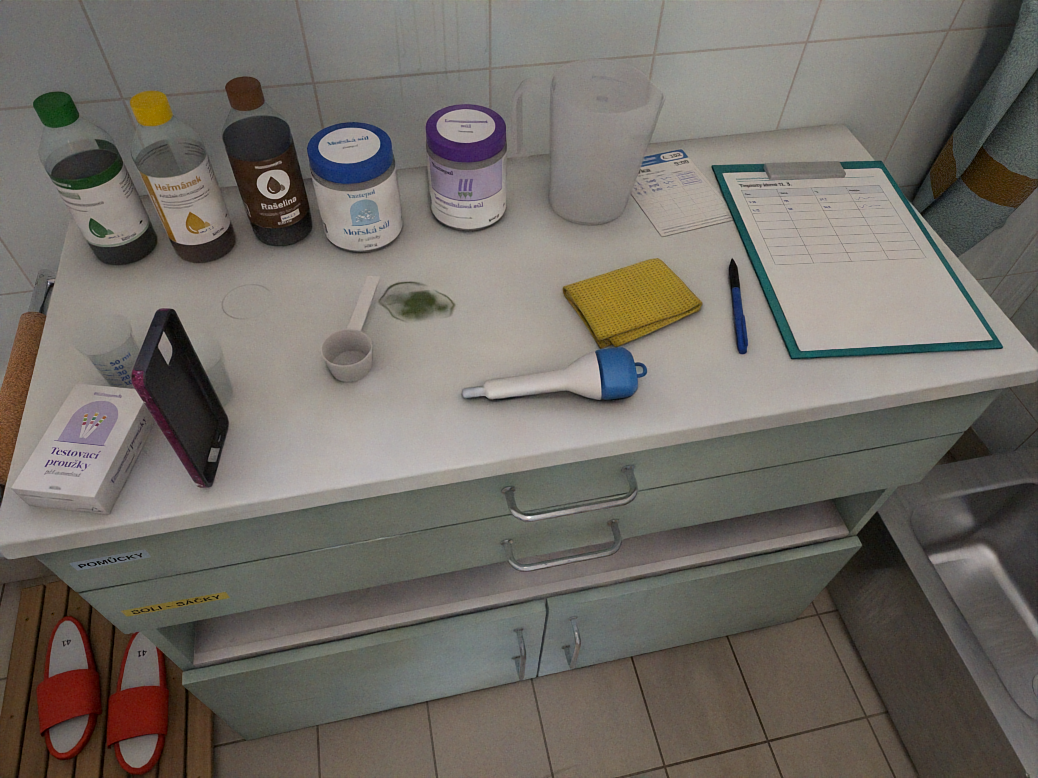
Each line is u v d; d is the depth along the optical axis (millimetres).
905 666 1277
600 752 1319
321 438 669
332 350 716
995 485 1331
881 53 946
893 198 909
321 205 785
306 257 815
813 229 866
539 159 942
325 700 1145
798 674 1416
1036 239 1330
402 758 1303
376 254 822
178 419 587
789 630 1468
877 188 920
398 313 767
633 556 1088
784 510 1144
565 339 753
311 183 896
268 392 699
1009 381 757
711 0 840
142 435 654
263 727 1183
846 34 913
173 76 776
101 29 726
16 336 823
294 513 694
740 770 1309
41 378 700
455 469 657
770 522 1130
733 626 1317
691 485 831
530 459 671
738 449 788
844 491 942
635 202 894
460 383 713
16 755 1257
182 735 1285
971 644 1149
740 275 820
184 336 578
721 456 792
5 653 1391
